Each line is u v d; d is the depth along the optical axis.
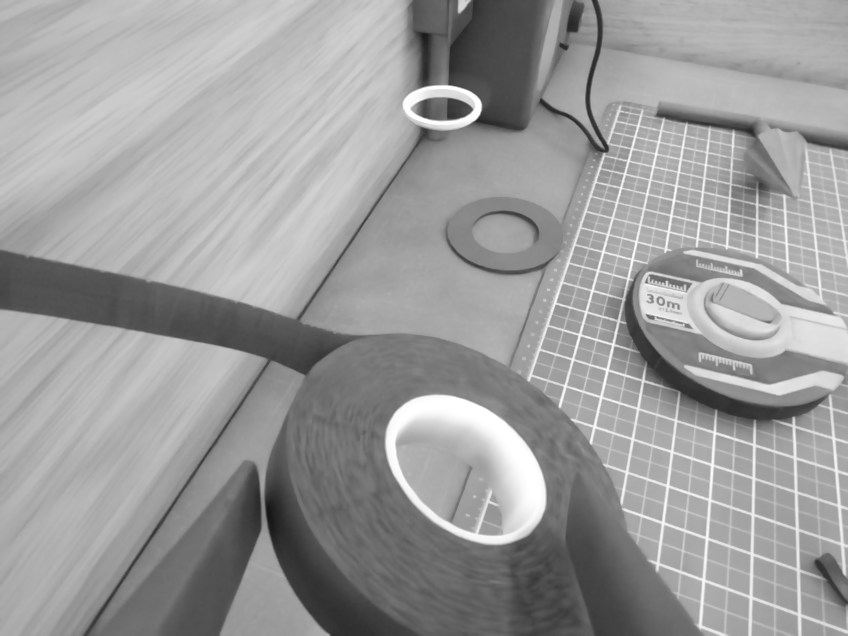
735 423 0.389
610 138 0.626
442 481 0.361
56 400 0.245
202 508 0.347
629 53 0.777
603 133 0.632
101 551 0.299
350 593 0.107
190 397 0.341
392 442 0.137
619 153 0.606
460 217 0.530
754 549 0.332
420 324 0.447
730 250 0.470
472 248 0.501
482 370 0.173
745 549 0.332
